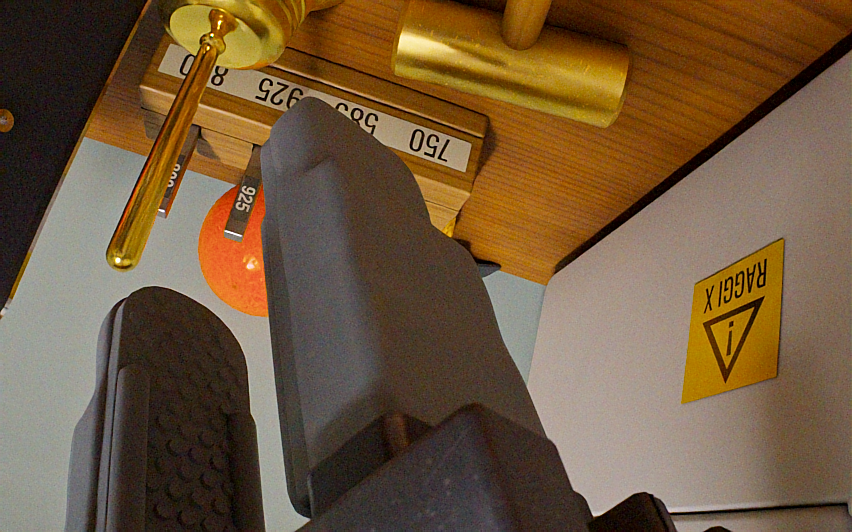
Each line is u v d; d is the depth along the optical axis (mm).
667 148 310
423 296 90
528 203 384
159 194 208
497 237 429
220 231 388
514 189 375
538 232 411
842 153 206
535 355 414
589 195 362
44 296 417
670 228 303
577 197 367
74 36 252
